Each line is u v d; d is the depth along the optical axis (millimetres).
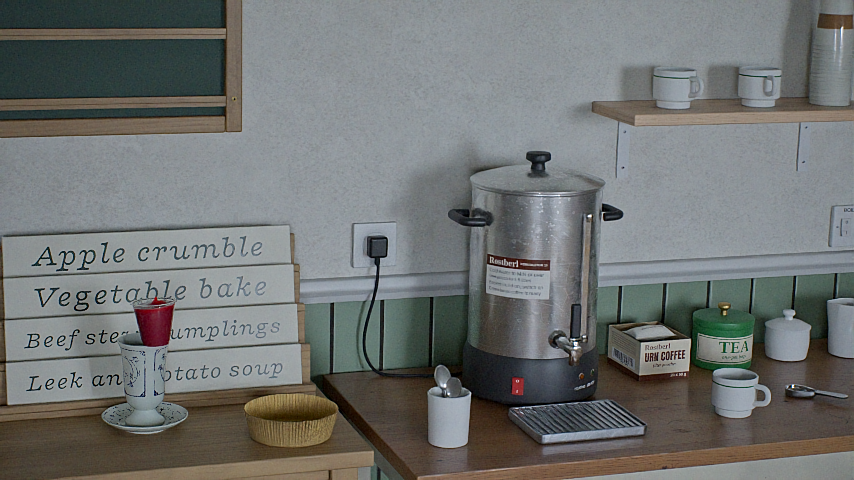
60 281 2811
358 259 3076
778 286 3389
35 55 2811
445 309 3160
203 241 2918
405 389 3015
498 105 3115
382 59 3023
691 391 3048
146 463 2545
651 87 3210
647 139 3230
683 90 3071
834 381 3134
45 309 2805
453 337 3178
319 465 2605
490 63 3092
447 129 3092
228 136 2961
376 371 3094
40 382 2750
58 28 2814
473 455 2677
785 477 2849
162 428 2658
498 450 2704
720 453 2748
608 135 3201
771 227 3362
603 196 3225
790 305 3408
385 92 3038
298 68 2976
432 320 3158
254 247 2947
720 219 3320
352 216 3067
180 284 2877
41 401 2752
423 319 3150
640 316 3301
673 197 3275
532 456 2680
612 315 3279
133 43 2860
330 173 3036
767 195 3343
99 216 2916
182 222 2966
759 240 3359
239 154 2974
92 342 2803
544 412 2888
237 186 2985
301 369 2893
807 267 3384
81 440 2640
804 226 3387
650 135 3230
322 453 2609
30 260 2823
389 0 3004
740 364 3182
